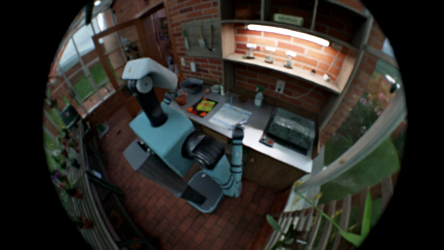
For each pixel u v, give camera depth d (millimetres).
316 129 888
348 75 467
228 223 1146
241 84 1275
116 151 1859
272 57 777
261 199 1332
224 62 972
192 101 1315
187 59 1434
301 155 796
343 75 539
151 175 397
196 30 1043
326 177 517
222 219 1184
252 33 834
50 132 655
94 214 472
